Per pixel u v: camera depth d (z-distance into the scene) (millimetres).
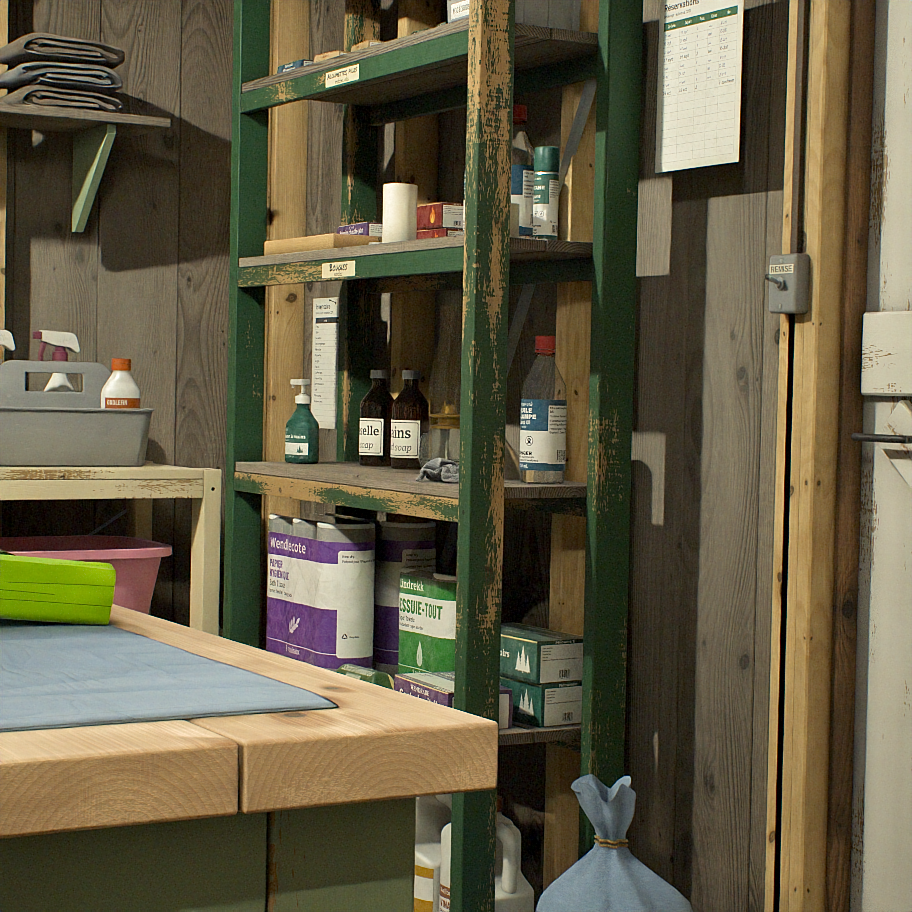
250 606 3936
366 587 3664
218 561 3990
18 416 3897
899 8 2840
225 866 1045
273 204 4488
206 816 1005
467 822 3130
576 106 3427
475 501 3113
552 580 3477
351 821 1080
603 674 3248
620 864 2960
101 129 4105
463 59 3412
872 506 2886
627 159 3230
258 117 3902
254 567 3937
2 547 4145
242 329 3903
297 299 4521
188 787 998
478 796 3138
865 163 2880
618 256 3229
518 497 3198
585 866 3012
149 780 988
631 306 3246
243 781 1015
